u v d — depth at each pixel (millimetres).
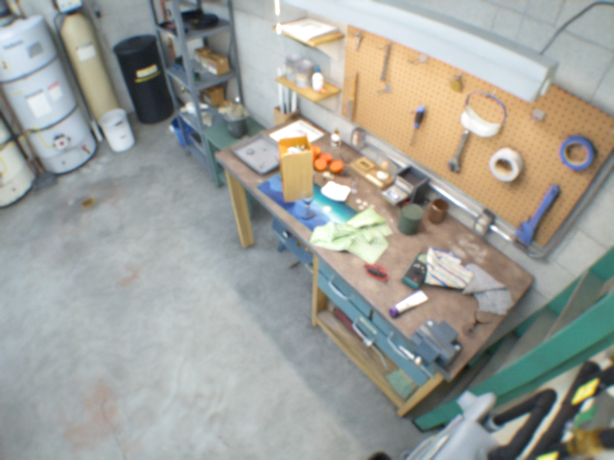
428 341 1110
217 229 2749
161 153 3415
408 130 1581
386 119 1656
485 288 1340
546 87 735
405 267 1455
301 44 1823
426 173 1656
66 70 3157
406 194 1580
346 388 1951
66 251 2592
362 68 1602
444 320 1220
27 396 1808
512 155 1181
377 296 1366
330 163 1903
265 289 2394
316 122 2162
